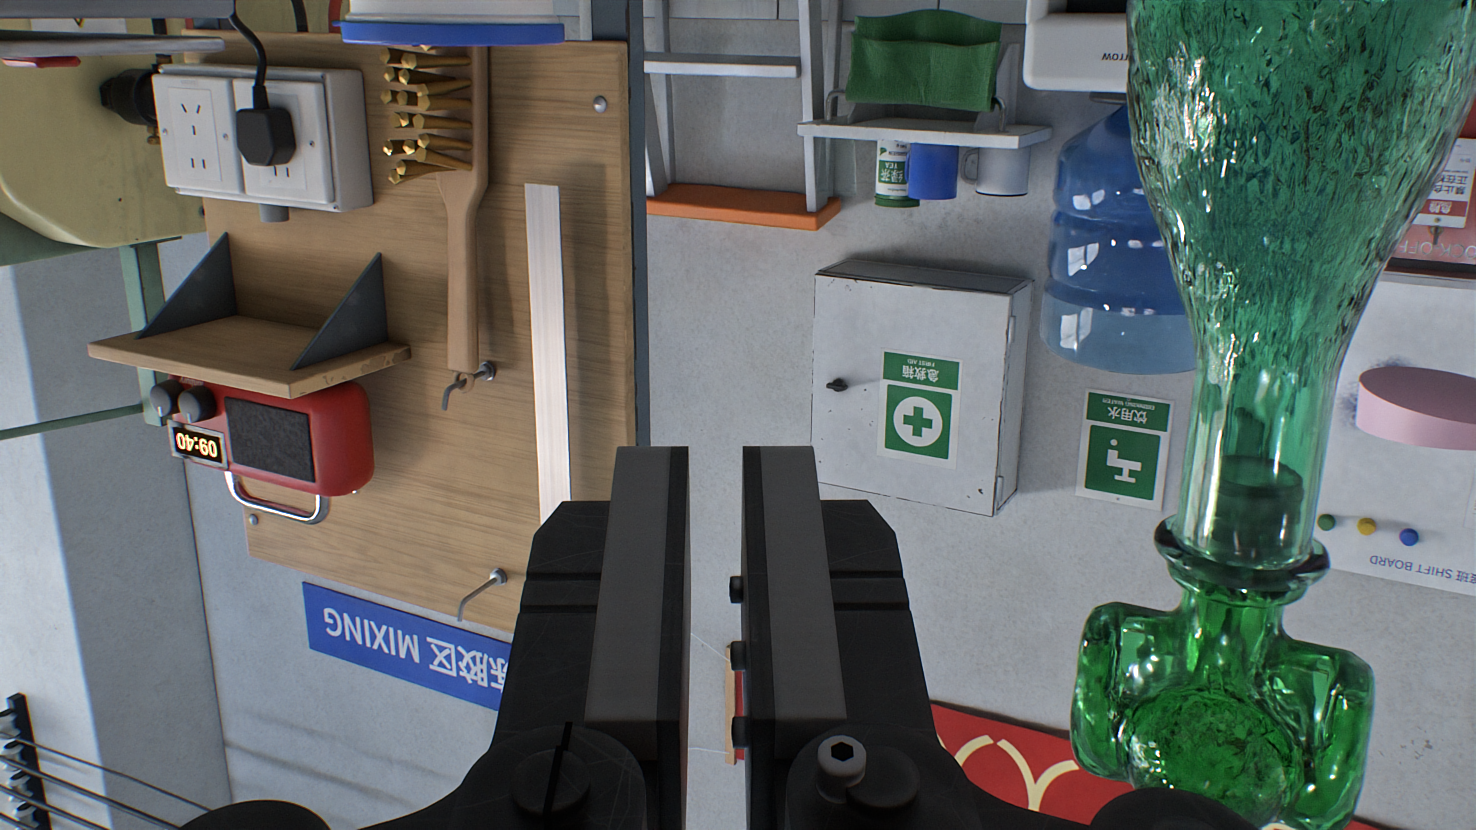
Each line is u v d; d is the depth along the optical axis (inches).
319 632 129.86
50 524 121.77
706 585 104.27
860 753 3.06
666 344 99.51
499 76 33.33
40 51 23.75
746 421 97.90
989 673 93.72
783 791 3.35
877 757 3.13
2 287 114.75
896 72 77.17
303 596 130.03
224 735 143.83
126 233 66.23
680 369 99.53
